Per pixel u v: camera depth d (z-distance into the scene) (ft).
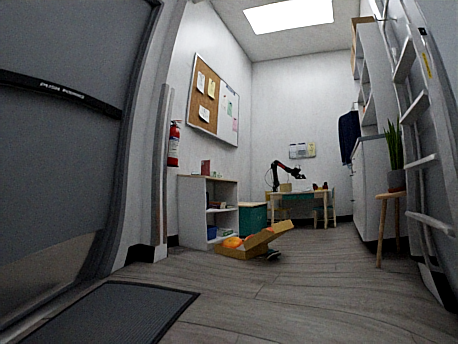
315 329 2.049
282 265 3.993
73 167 3.176
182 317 2.278
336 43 11.935
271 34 11.231
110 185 3.771
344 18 10.023
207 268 3.624
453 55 2.221
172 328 2.163
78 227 3.167
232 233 6.656
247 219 7.112
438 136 1.975
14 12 2.873
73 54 3.365
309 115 11.631
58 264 2.994
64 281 3.058
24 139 2.754
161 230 4.083
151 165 4.521
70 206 3.094
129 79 4.788
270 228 5.035
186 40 7.089
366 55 5.930
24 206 2.736
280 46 12.216
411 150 3.206
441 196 2.410
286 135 11.570
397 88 3.644
